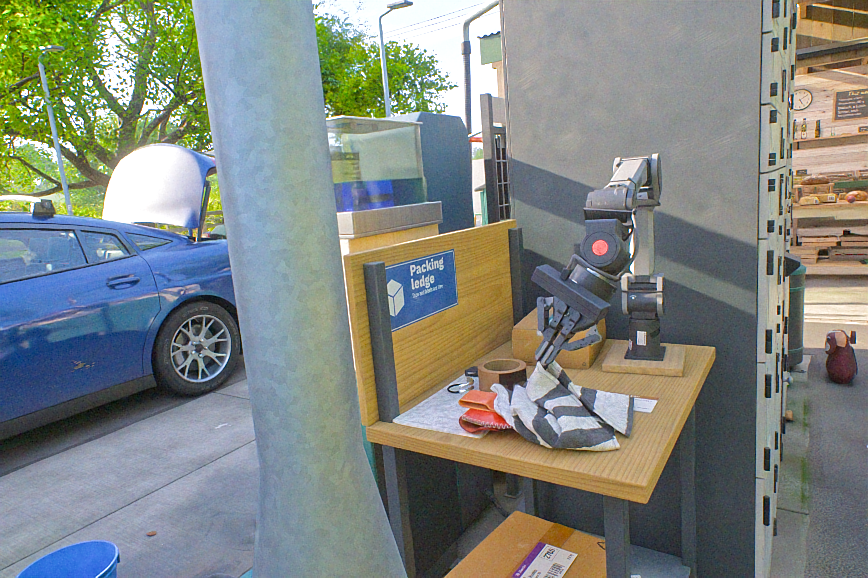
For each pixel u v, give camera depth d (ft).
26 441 11.511
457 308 4.261
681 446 4.471
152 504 8.592
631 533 5.163
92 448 10.878
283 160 1.349
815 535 6.611
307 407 1.450
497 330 4.826
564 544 3.909
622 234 2.991
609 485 2.630
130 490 9.092
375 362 3.424
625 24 4.387
